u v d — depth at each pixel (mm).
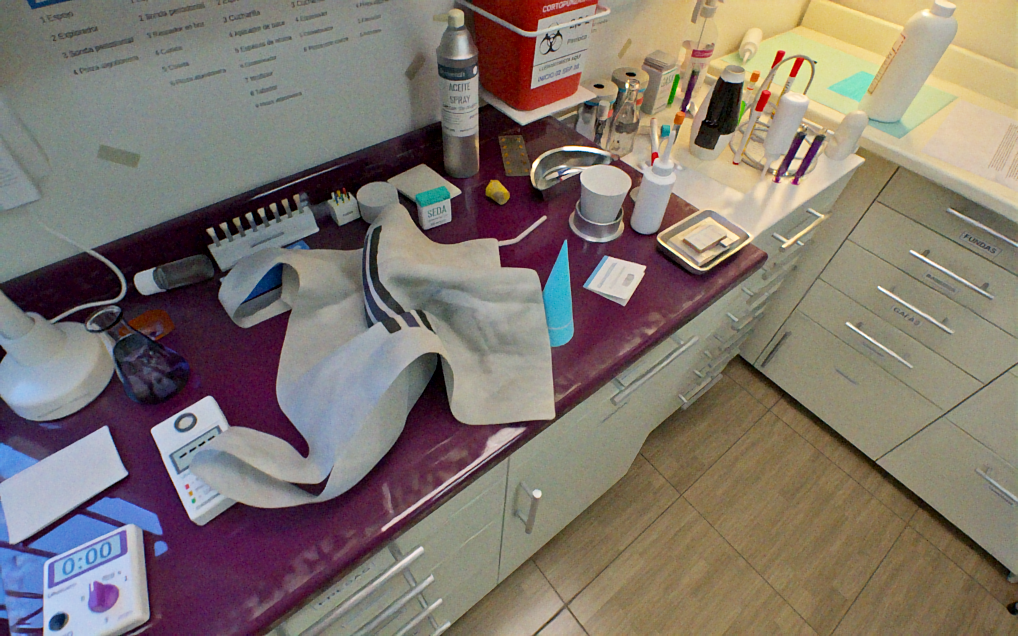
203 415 492
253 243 653
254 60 595
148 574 415
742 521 1337
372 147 750
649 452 1460
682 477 1413
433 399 531
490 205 746
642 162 909
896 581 1247
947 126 1027
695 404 1568
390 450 493
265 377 543
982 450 1150
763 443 1487
